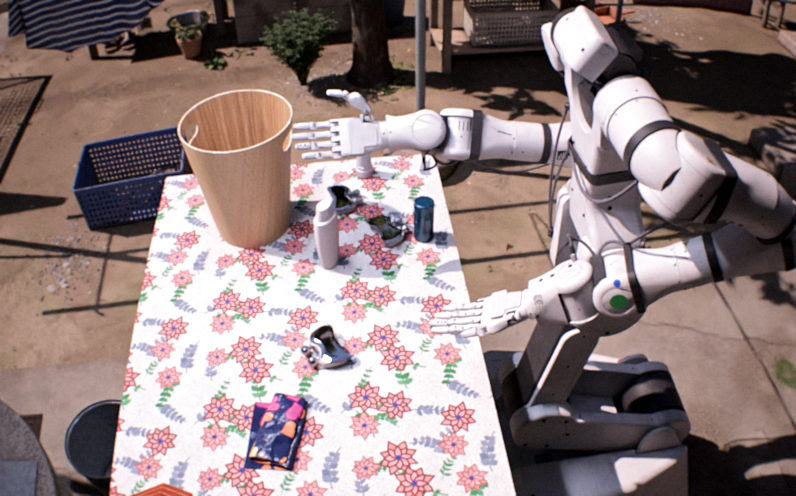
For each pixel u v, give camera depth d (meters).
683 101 3.682
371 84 3.710
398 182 1.789
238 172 1.422
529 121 3.483
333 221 1.480
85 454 1.927
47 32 2.097
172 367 1.356
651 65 3.981
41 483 1.356
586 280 1.133
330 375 1.349
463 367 1.365
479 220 2.926
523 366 1.616
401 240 1.619
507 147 1.396
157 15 4.586
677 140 0.902
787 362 2.354
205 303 1.484
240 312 1.466
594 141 1.075
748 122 3.556
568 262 1.182
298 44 3.436
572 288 1.134
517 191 3.069
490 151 1.391
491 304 1.233
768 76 3.988
